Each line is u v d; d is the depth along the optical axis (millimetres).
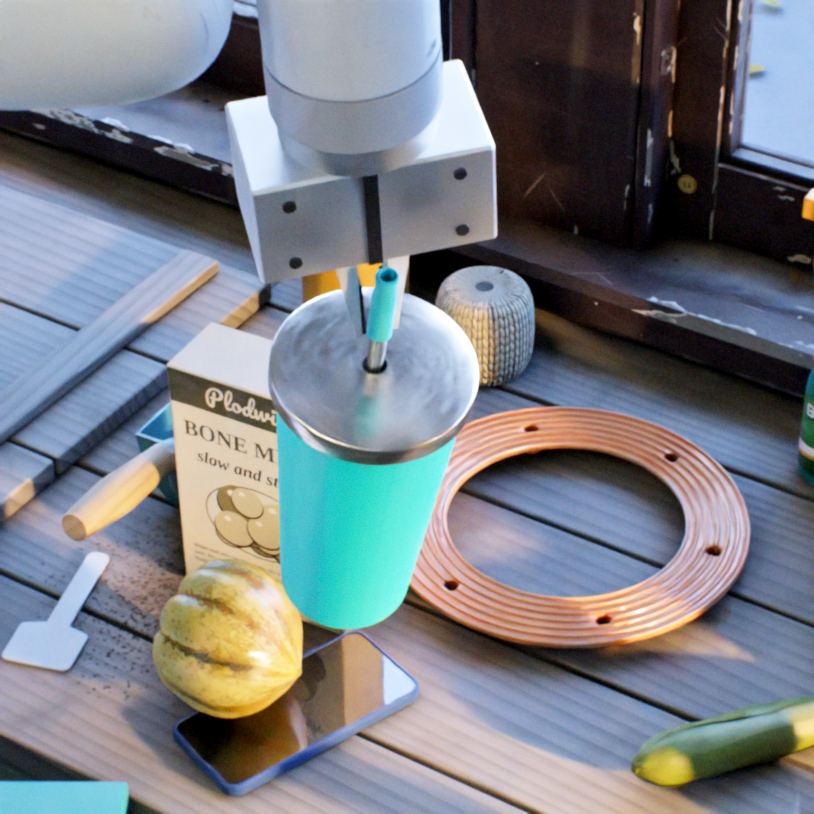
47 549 1560
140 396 1680
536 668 1458
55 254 1825
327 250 982
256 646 1363
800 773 1381
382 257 991
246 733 1401
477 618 1468
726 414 1674
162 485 1588
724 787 1372
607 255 1740
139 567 1543
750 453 1636
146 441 1571
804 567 1535
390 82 914
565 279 1720
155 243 1837
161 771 1388
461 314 1668
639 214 1726
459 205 981
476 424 1637
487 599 1483
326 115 923
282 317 1784
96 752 1402
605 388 1702
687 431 1658
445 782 1378
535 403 1689
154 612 1506
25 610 1509
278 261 980
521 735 1410
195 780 1382
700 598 1480
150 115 1925
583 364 1727
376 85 912
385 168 950
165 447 1508
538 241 1757
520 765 1389
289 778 1382
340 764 1391
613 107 1682
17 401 1646
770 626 1487
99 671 1460
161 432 1596
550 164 1743
